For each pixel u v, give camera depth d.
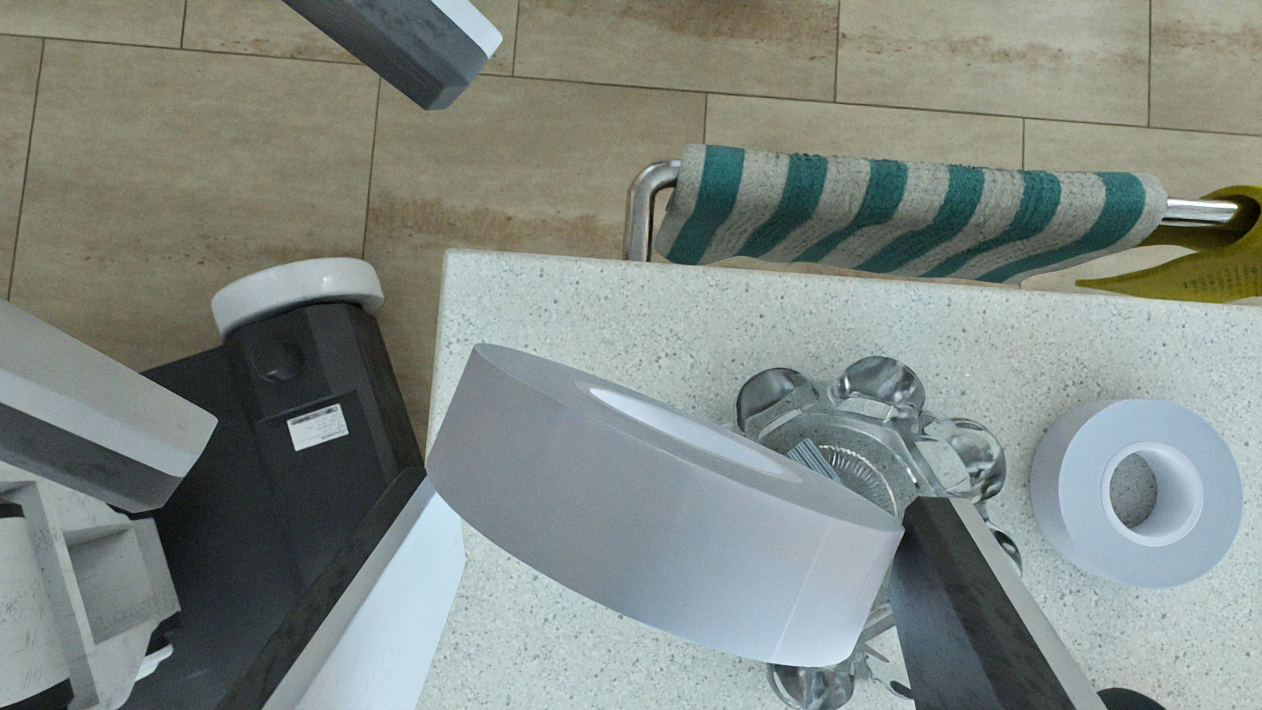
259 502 0.857
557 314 0.294
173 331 1.036
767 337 0.296
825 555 0.087
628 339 0.294
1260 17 1.136
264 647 0.078
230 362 0.856
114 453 0.077
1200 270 0.399
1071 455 0.278
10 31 1.062
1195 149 1.115
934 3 1.118
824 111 1.098
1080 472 0.277
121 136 1.056
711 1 1.105
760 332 0.296
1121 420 0.279
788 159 0.343
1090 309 0.302
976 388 0.298
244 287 0.849
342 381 0.841
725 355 0.295
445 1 0.083
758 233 0.392
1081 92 1.115
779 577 0.085
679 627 0.083
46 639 0.437
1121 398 0.300
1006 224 0.352
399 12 0.081
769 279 0.298
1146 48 1.125
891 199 0.344
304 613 0.082
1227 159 1.115
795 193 0.343
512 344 0.292
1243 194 0.360
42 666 0.426
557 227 1.069
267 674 0.073
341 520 0.837
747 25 1.104
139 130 1.057
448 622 0.283
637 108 1.088
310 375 0.829
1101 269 1.094
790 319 0.297
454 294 0.293
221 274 1.045
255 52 1.073
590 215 1.072
